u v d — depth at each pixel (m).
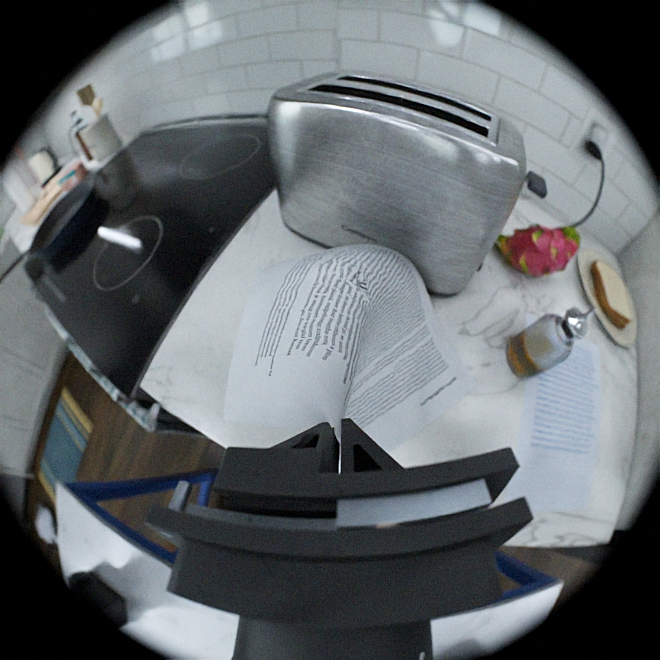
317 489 0.060
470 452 0.229
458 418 0.244
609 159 0.203
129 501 0.923
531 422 0.234
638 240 0.257
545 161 0.318
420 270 0.265
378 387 0.249
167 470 1.012
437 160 0.155
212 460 1.043
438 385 0.257
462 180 0.157
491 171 0.140
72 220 0.362
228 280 0.319
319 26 0.257
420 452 0.233
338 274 0.159
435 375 0.262
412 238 0.233
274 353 0.141
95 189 0.424
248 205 0.365
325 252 0.223
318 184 0.235
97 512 0.259
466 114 0.159
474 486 0.054
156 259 0.333
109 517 0.268
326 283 0.155
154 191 0.412
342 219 0.262
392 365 0.253
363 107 0.154
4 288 0.624
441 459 0.229
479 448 0.230
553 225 0.364
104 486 0.367
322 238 0.307
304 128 0.184
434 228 0.210
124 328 0.290
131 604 0.170
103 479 0.956
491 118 0.164
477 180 0.151
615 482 0.172
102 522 0.239
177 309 0.302
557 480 0.199
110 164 0.529
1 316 0.635
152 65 0.358
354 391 0.231
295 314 0.149
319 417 0.112
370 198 0.219
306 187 0.246
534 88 0.206
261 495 0.060
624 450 0.189
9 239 0.560
